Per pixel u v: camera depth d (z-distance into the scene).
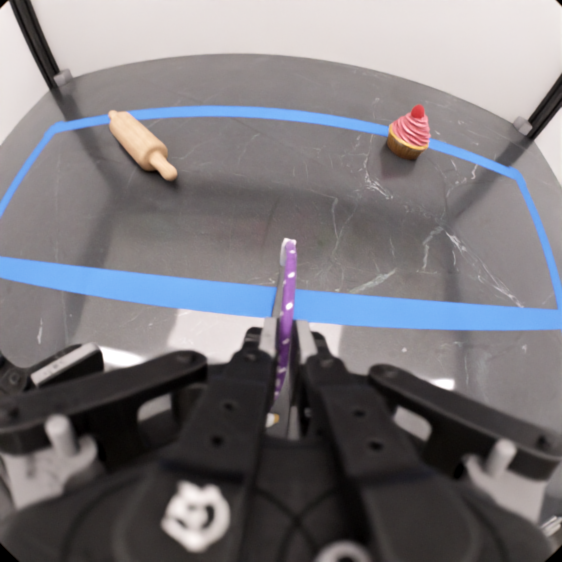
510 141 0.430
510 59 0.325
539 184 0.379
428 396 0.055
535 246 0.305
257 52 0.466
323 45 0.437
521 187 0.360
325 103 0.386
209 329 0.234
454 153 0.366
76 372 0.091
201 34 0.417
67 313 0.226
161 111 0.362
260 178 0.306
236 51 0.463
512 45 0.291
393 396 0.060
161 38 0.414
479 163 0.366
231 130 0.342
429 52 0.395
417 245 0.283
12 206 0.279
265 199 0.294
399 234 0.287
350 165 0.326
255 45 0.449
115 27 0.359
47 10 0.244
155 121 0.350
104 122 0.353
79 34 0.345
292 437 0.195
